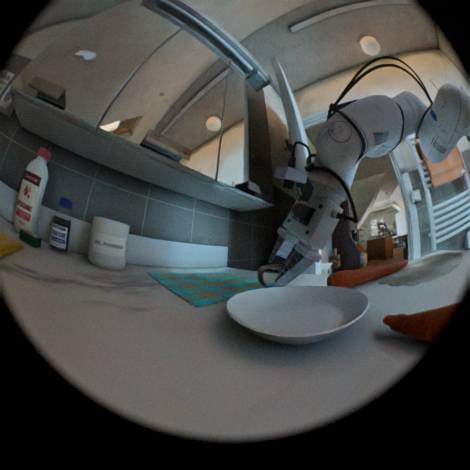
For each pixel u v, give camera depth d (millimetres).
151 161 281
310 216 210
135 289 142
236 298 126
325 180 204
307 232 200
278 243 269
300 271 200
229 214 584
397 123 127
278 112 1390
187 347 59
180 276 265
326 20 697
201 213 492
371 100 146
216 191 419
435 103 68
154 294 144
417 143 511
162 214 395
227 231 556
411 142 553
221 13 636
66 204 174
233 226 584
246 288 218
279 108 1462
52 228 139
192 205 475
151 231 359
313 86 1379
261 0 568
